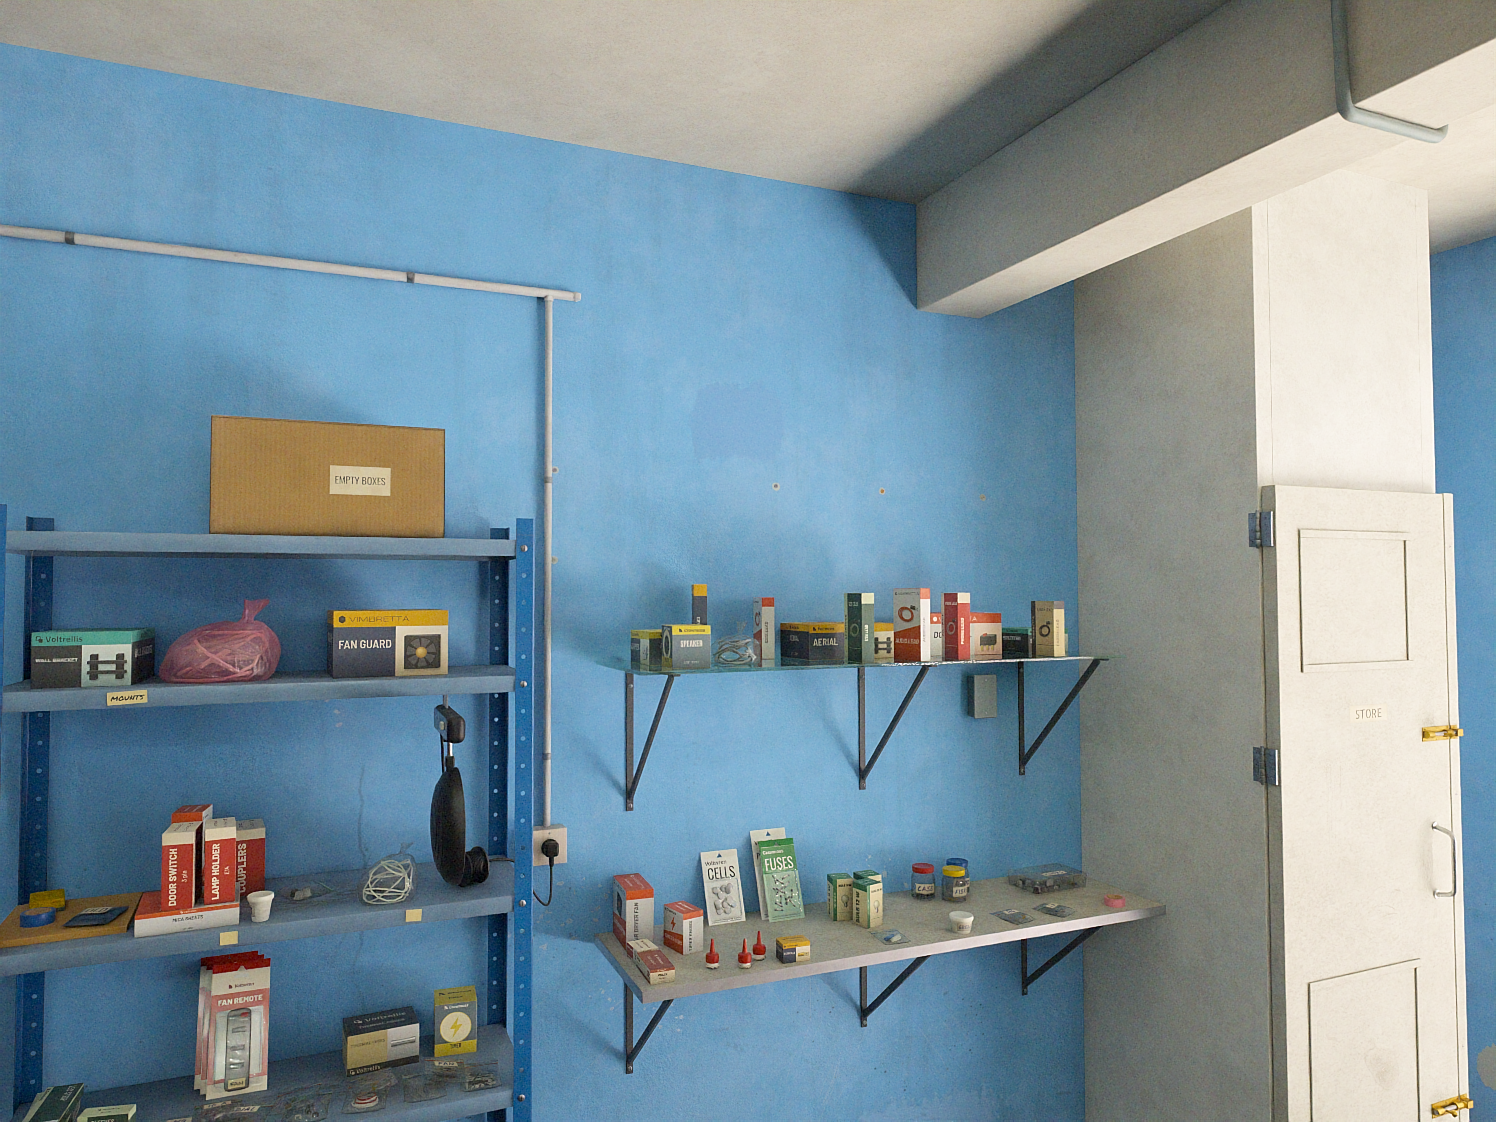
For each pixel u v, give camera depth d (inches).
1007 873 103.15
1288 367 89.44
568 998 84.92
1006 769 103.52
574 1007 85.10
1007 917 89.92
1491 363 110.84
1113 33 70.38
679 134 85.74
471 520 83.03
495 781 82.27
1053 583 106.70
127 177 74.04
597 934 85.69
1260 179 68.90
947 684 101.00
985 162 90.66
